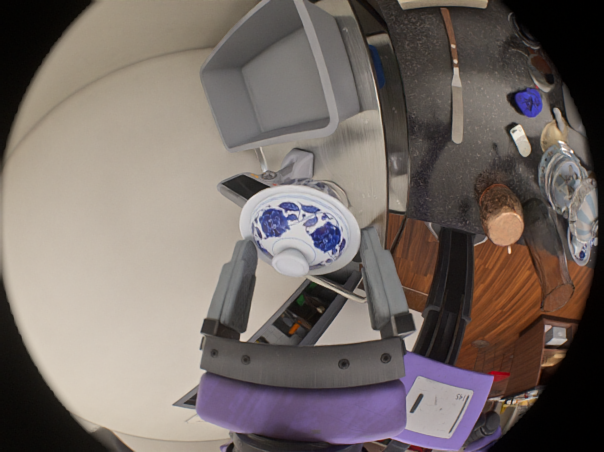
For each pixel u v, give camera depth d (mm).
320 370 54
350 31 210
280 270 126
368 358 54
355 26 196
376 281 90
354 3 243
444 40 109
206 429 596
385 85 480
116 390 221
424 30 118
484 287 954
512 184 155
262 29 228
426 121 229
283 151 557
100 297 287
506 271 734
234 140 496
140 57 219
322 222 115
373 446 1757
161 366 440
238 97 457
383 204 430
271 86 415
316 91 353
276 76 383
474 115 158
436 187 283
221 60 324
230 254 662
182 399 486
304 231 116
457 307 480
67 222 201
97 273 286
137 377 336
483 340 1089
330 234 119
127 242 367
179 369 507
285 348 64
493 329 942
